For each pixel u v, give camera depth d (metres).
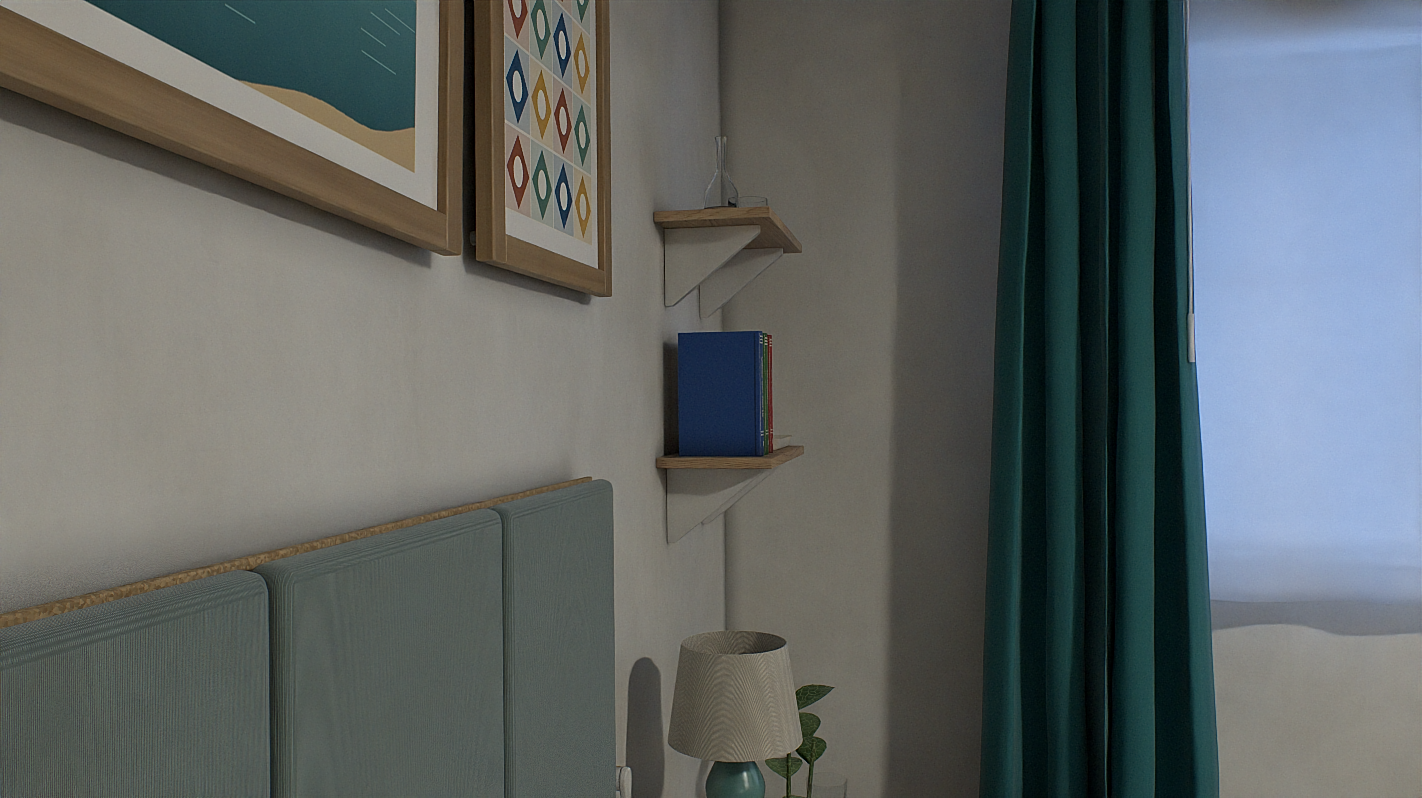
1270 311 2.256
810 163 2.587
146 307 0.695
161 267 0.709
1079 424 2.222
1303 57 2.269
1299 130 2.269
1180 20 2.198
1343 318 2.246
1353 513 2.234
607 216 1.565
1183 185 2.190
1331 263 2.255
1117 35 2.276
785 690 1.701
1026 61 2.227
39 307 0.612
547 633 1.233
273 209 0.831
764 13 2.611
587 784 1.370
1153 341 2.206
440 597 0.966
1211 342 2.268
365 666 0.837
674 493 2.051
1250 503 2.249
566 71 1.428
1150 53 2.199
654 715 1.950
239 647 0.685
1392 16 2.208
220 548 0.765
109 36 0.630
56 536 0.622
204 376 0.750
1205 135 2.269
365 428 0.963
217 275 0.765
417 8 1.011
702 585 2.369
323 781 0.778
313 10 0.840
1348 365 2.244
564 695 1.288
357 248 0.953
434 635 0.954
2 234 0.588
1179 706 2.245
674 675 2.104
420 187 1.014
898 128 2.544
